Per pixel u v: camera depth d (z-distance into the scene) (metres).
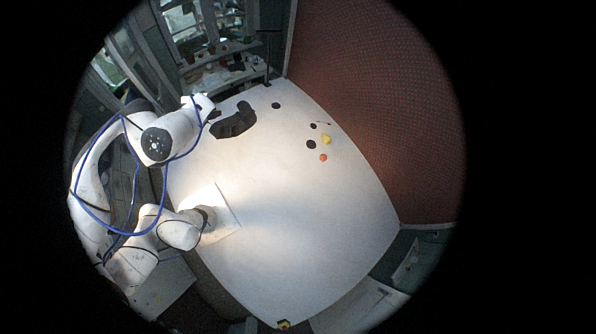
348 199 0.671
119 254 0.103
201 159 0.750
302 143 0.796
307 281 0.496
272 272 0.527
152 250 0.190
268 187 0.700
